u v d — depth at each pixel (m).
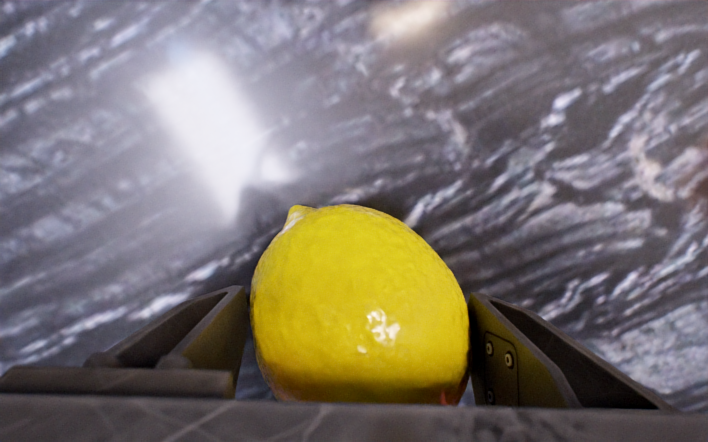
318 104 0.127
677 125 0.141
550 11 0.129
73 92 0.120
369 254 0.086
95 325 0.134
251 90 0.125
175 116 0.124
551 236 0.144
